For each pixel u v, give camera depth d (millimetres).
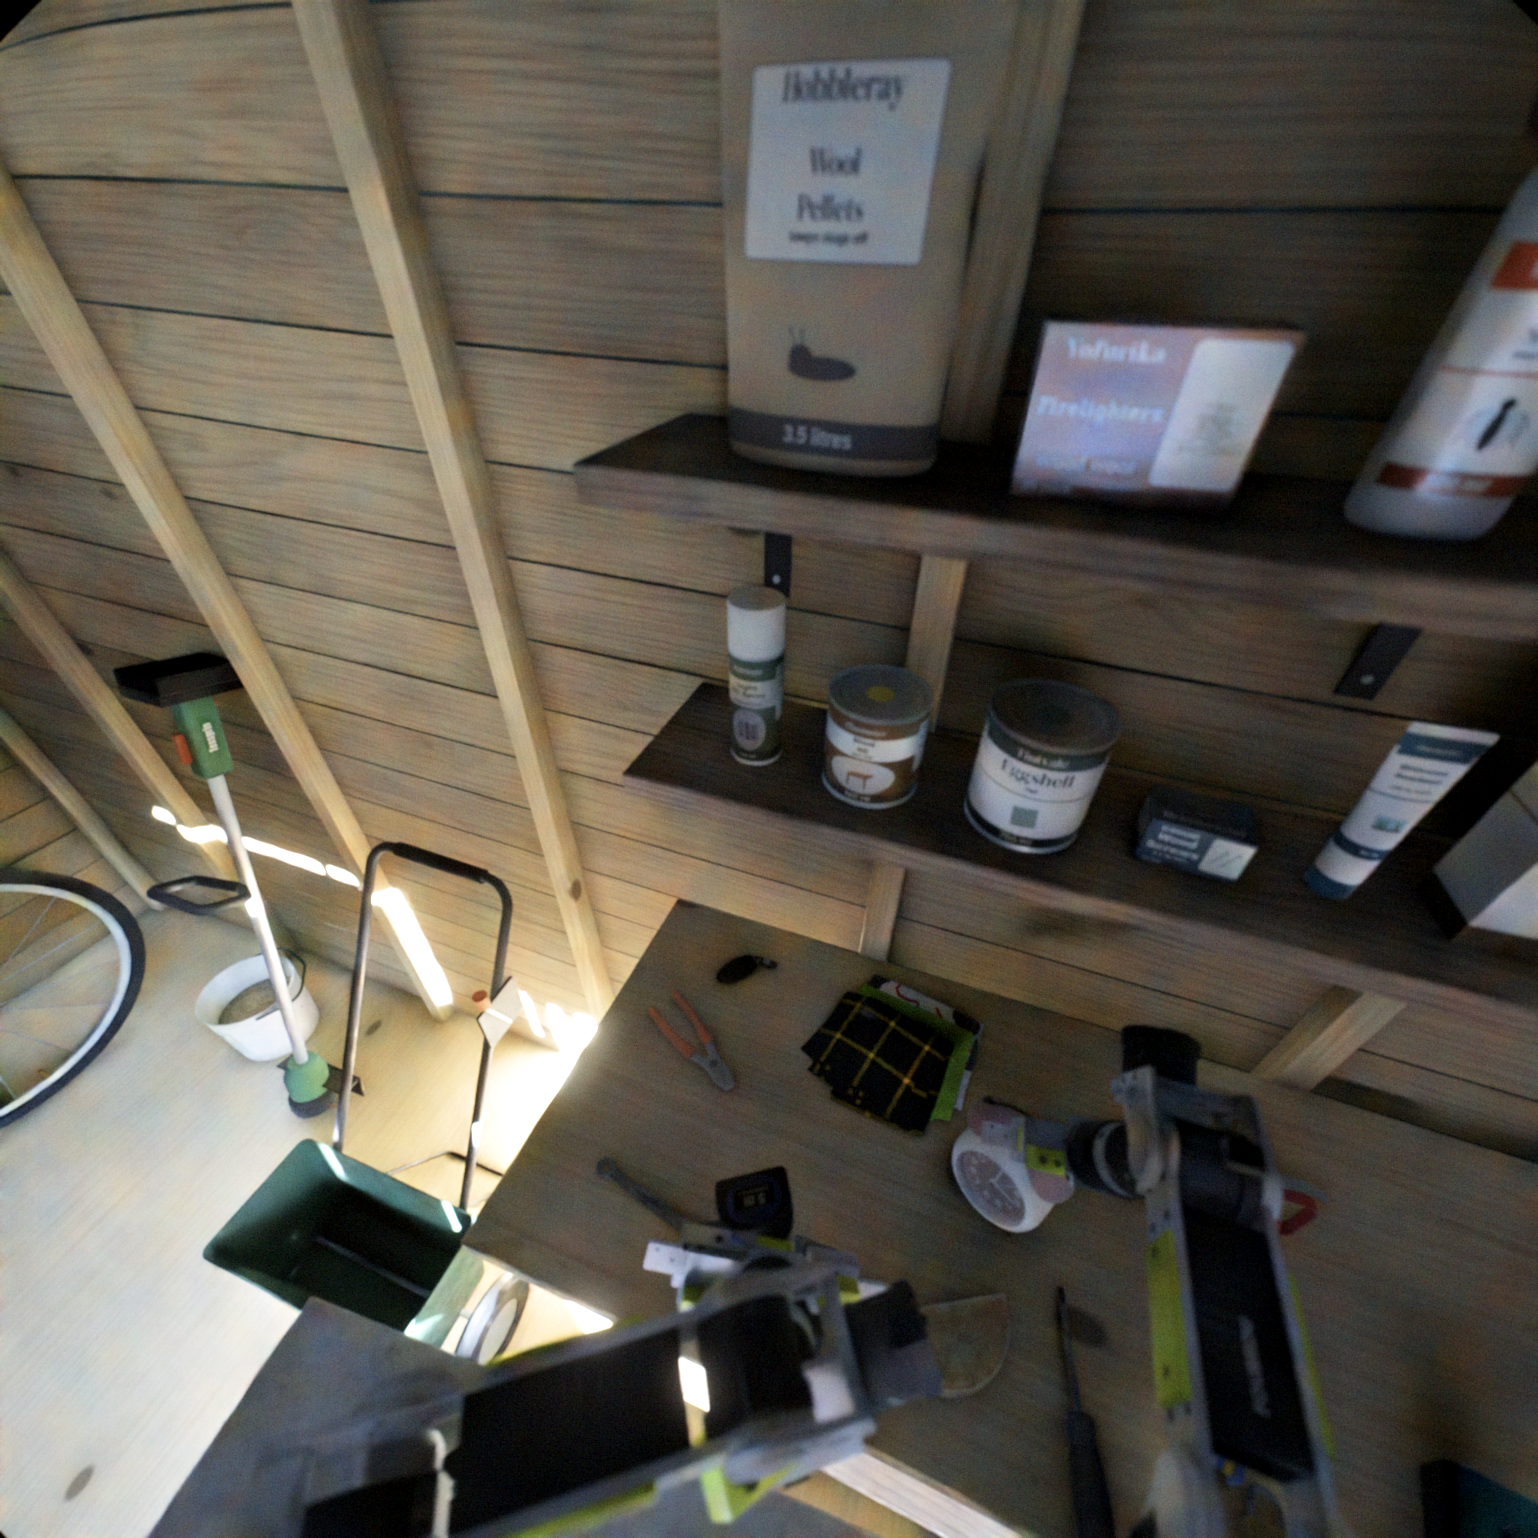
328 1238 1459
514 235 666
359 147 629
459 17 582
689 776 704
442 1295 1240
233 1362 1380
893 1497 1110
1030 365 584
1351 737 675
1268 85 454
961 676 782
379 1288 1394
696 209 601
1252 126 467
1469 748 500
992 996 1024
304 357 832
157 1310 1442
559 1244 764
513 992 1282
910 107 386
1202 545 405
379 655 1124
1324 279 497
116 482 1092
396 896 1658
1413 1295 750
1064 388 428
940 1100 885
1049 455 452
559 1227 777
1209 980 926
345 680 1199
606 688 989
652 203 615
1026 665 747
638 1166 829
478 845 1379
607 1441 347
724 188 444
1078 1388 681
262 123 689
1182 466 435
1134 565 421
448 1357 711
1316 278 498
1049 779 573
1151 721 735
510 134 618
